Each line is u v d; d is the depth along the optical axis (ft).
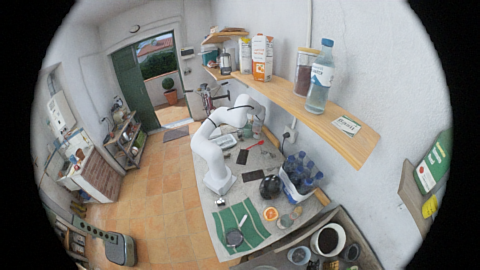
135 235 2.677
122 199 3.836
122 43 3.659
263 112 2.385
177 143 7.246
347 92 1.021
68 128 1.535
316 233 1.215
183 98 13.420
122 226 2.754
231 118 1.780
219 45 4.583
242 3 2.099
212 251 2.859
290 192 1.630
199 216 3.909
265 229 1.418
